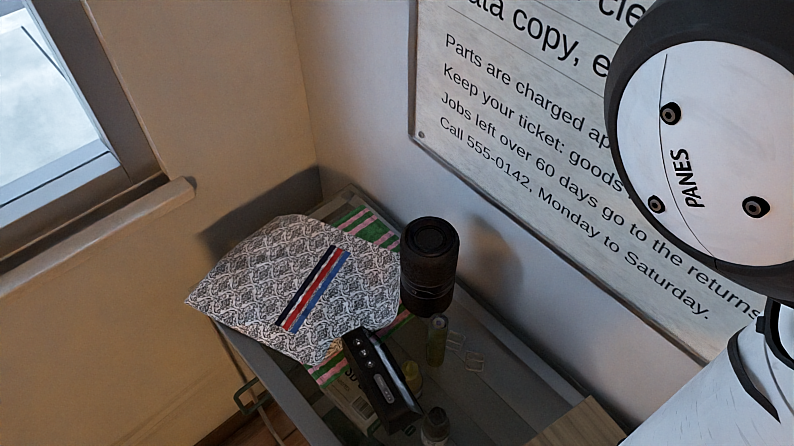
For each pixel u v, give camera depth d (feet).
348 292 2.937
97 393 3.690
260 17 2.834
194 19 2.599
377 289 2.947
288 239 3.142
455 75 2.176
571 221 2.125
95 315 3.271
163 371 4.036
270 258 3.066
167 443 4.659
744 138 0.475
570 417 2.528
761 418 0.867
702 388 1.053
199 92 2.852
